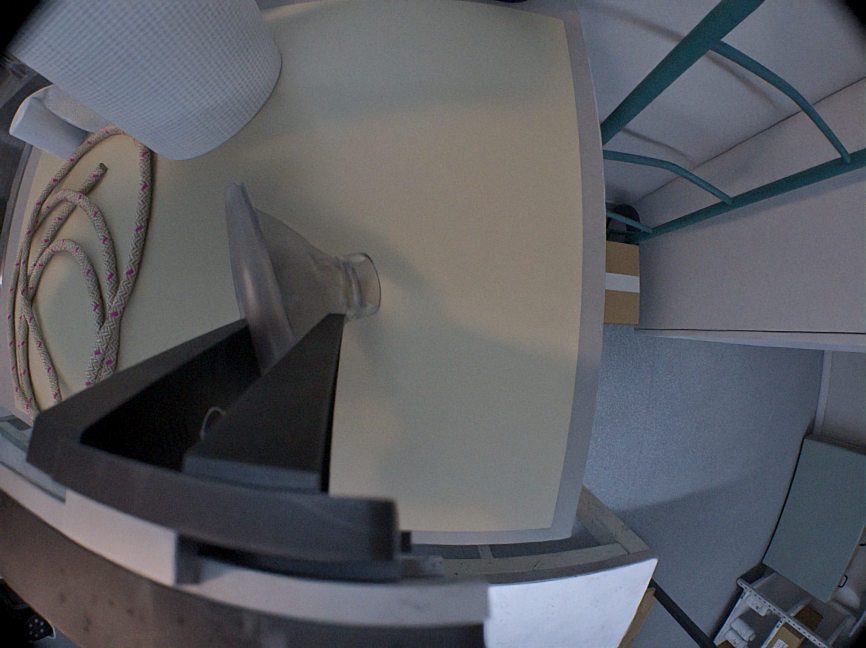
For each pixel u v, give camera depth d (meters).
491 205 0.177
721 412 1.163
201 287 0.166
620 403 1.123
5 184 0.226
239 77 0.131
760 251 0.499
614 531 0.271
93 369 0.144
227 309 0.168
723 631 1.091
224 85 0.126
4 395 0.146
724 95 0.390
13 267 0.138
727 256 0.604
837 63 0.147
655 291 0.905
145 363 0.062
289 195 0.169
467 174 0.176
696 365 1.147
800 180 0.298
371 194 0.172
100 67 0.060
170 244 0.164
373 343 0.173
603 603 0.213
